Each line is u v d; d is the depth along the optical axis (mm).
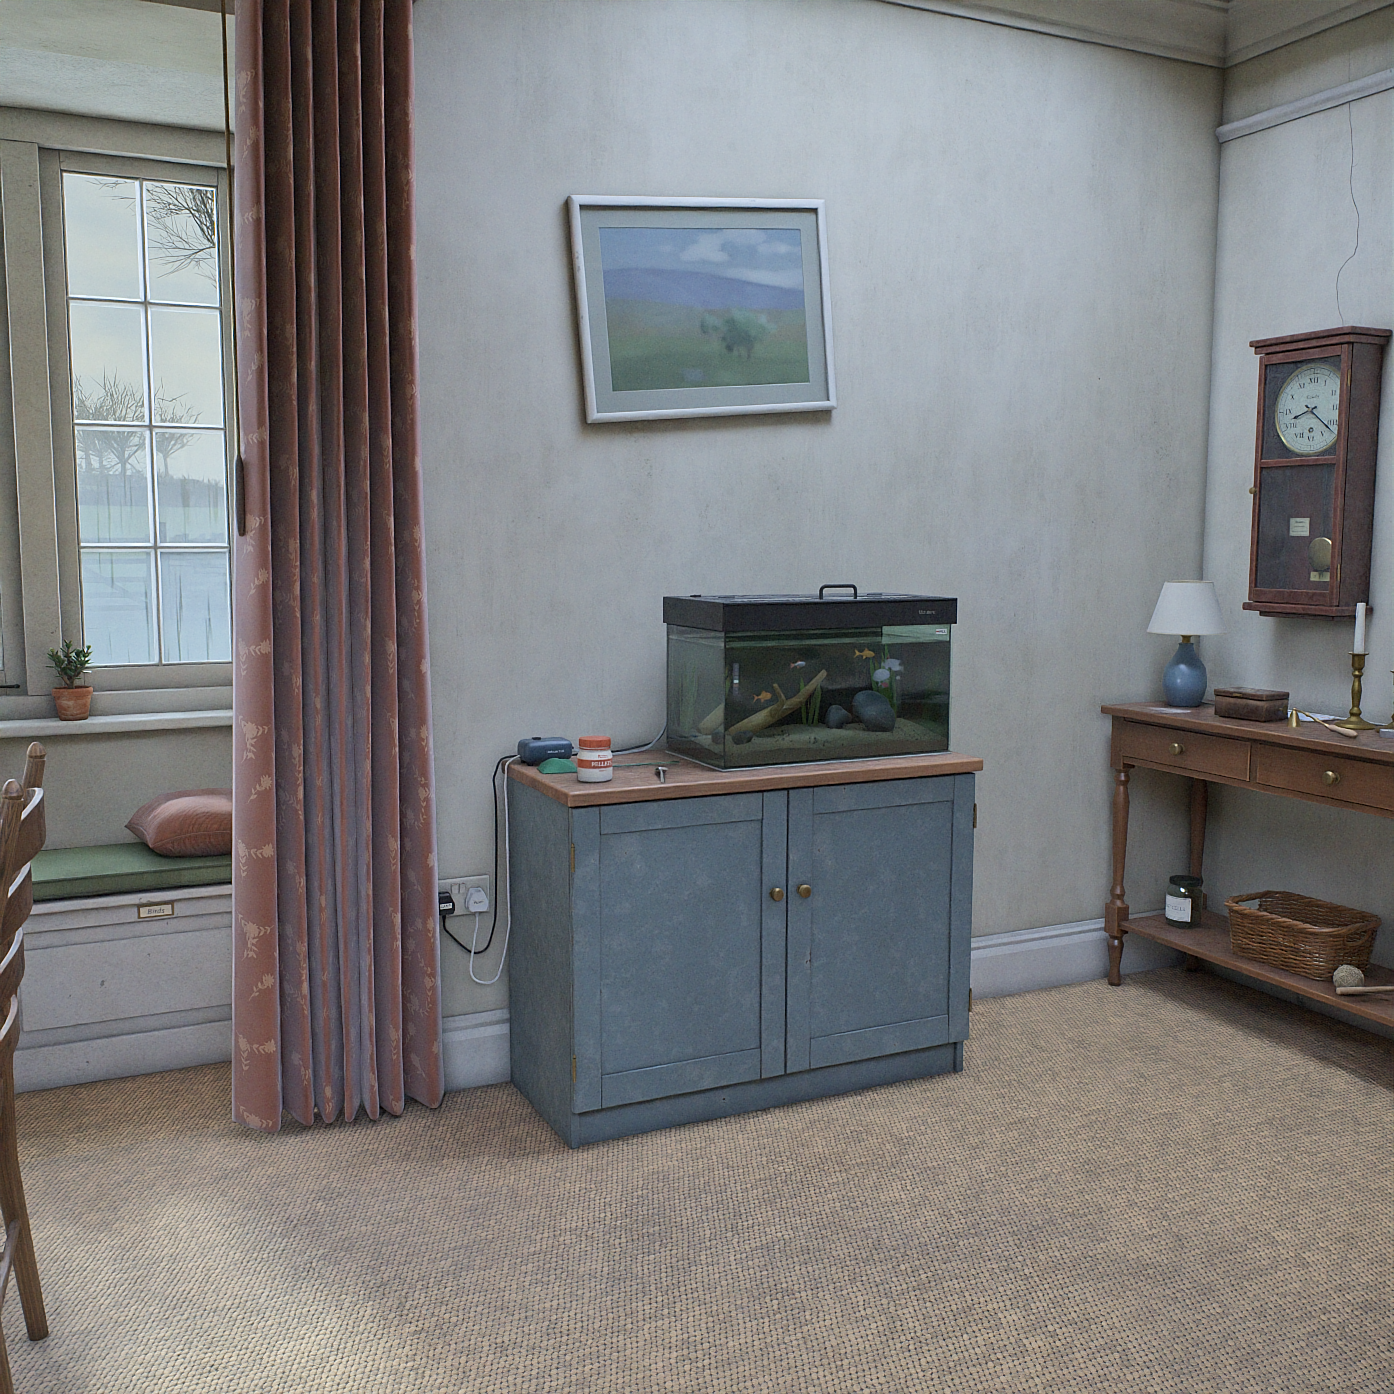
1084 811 3957
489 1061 3227
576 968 2832
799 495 3452
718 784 2915
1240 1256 2472
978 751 3773
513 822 3138
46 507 3509
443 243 3009
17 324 3440
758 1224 2582
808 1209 2640
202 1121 3027
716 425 3335
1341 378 3450
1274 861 3872
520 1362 2150
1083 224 3745
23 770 3530
